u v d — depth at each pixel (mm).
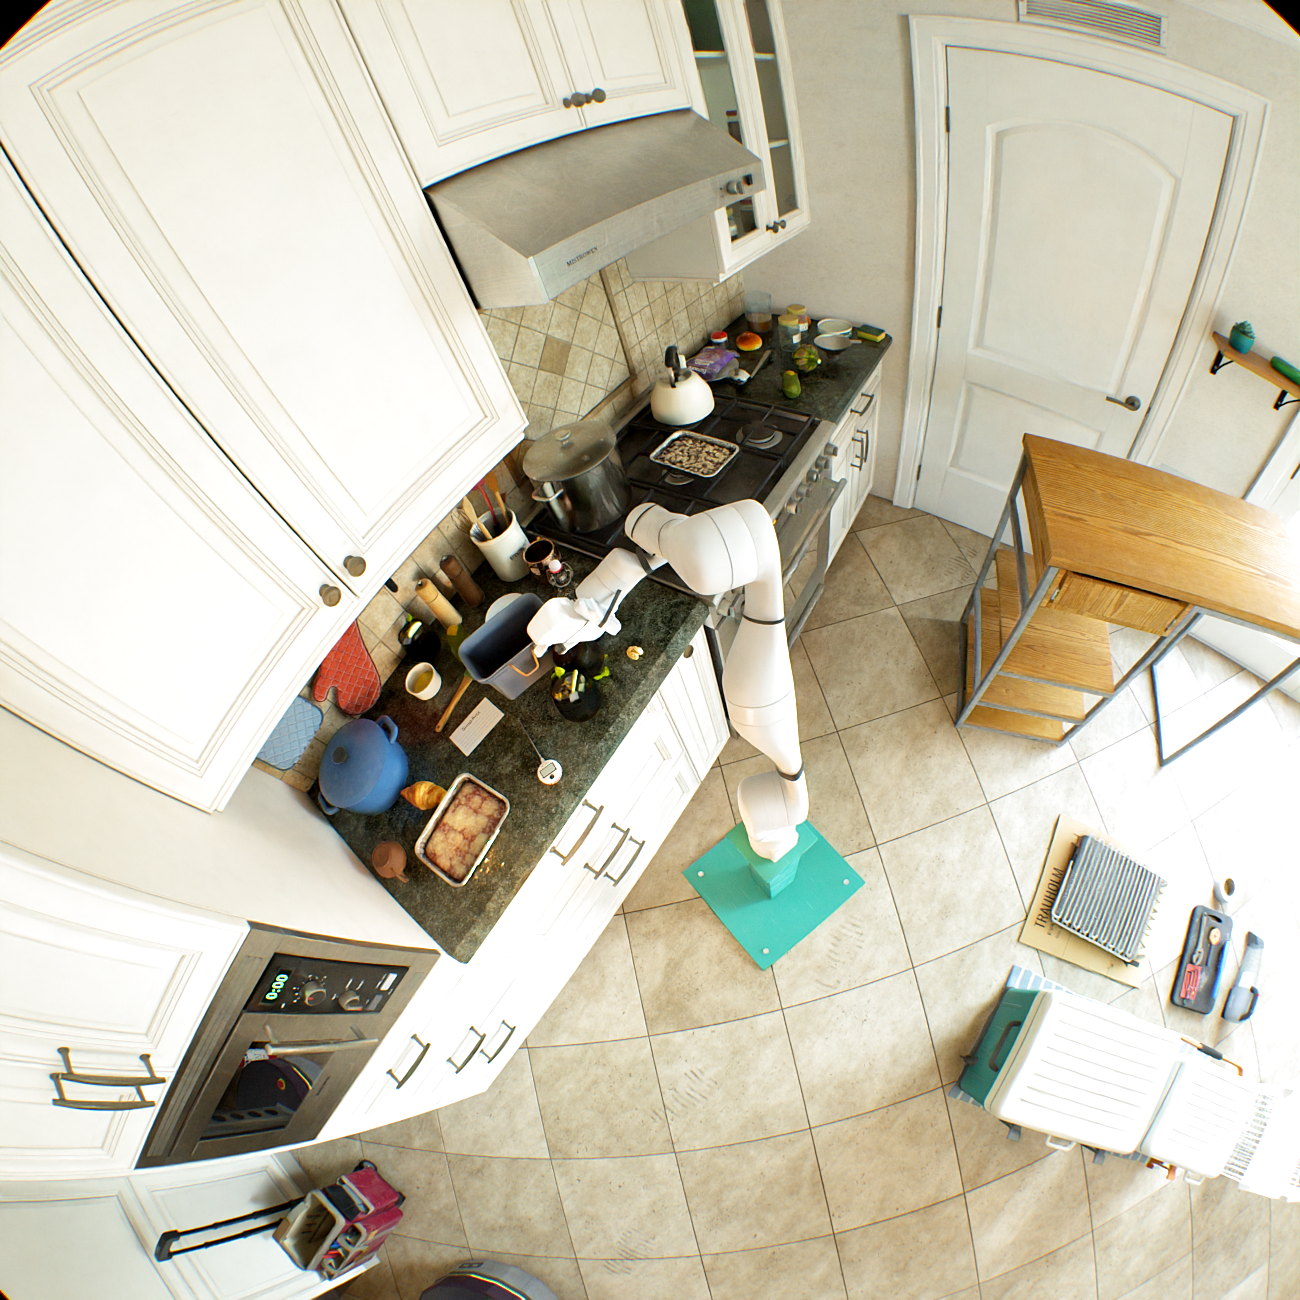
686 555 548
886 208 1218
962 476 2003
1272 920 967
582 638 994
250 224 357
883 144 1012
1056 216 886
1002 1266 720
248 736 679
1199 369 909
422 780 1117
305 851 845
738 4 608
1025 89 598
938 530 2251
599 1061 1477
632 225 680
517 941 1135
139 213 238
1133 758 1518
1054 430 1521
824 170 1203
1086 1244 644
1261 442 877
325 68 277
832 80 881
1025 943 1341
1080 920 1282
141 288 293
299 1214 872
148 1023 359
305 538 653
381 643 1229
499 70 444
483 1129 1381
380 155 426
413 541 860
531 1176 1264
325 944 613
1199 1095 629
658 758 1418
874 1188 1048
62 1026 244
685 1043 1464
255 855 664
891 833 1672
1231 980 948
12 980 192
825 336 1607
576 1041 1527
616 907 1649
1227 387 866
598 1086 1429
